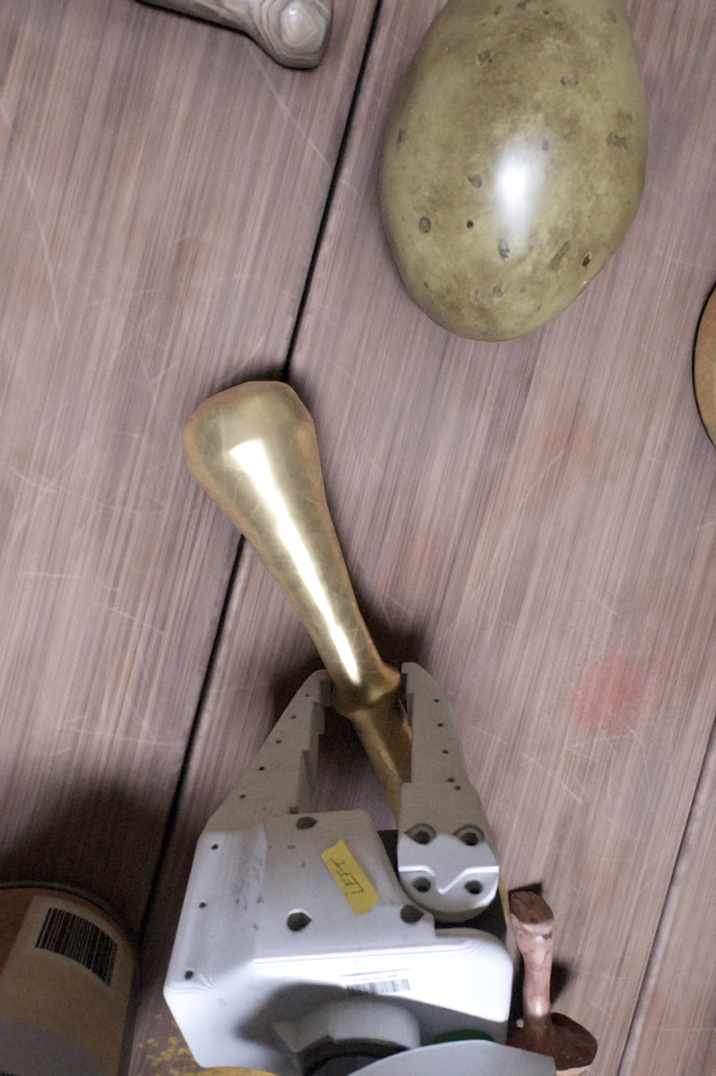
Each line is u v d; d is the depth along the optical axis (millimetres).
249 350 192
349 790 213
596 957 246
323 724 190
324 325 197
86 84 175
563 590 228
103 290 180
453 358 209
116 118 177
